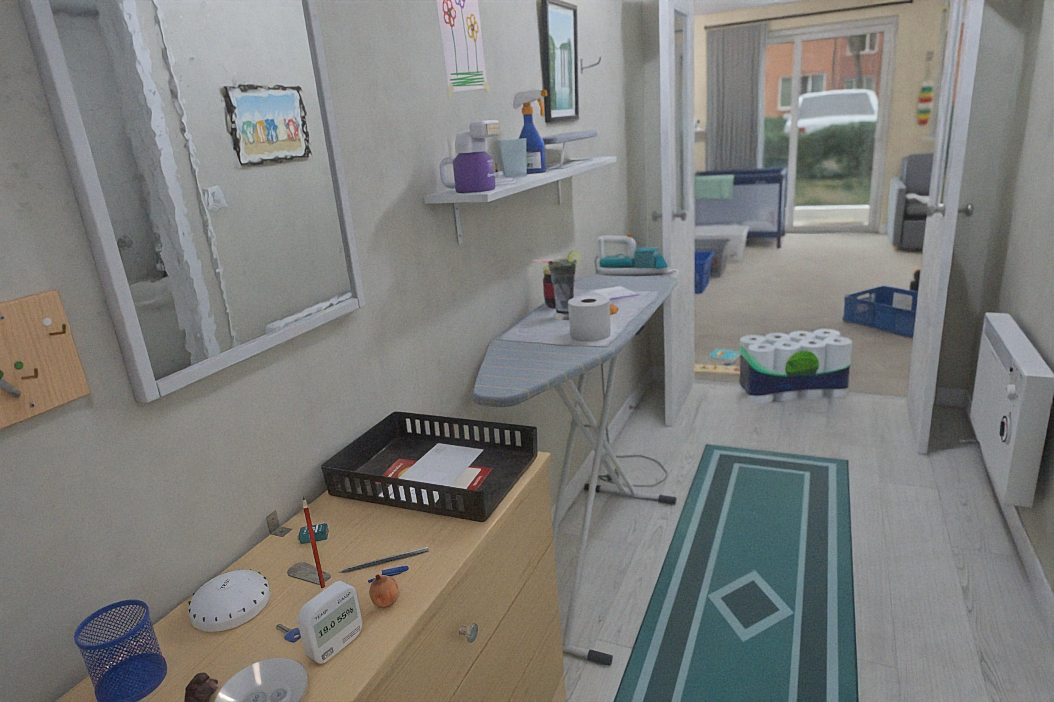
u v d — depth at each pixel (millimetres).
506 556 1214
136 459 946
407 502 1202
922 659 1788
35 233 808
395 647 894
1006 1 2609
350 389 1366
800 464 2769
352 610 899
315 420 1276
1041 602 1911
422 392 1613
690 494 2623
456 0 1643
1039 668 1731
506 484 1259
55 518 849
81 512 879
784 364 3303
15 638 815
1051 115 2146
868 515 2411
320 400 1286
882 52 6600
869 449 2851
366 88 1354
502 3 1865
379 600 948
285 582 1041
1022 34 2563
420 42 1516
